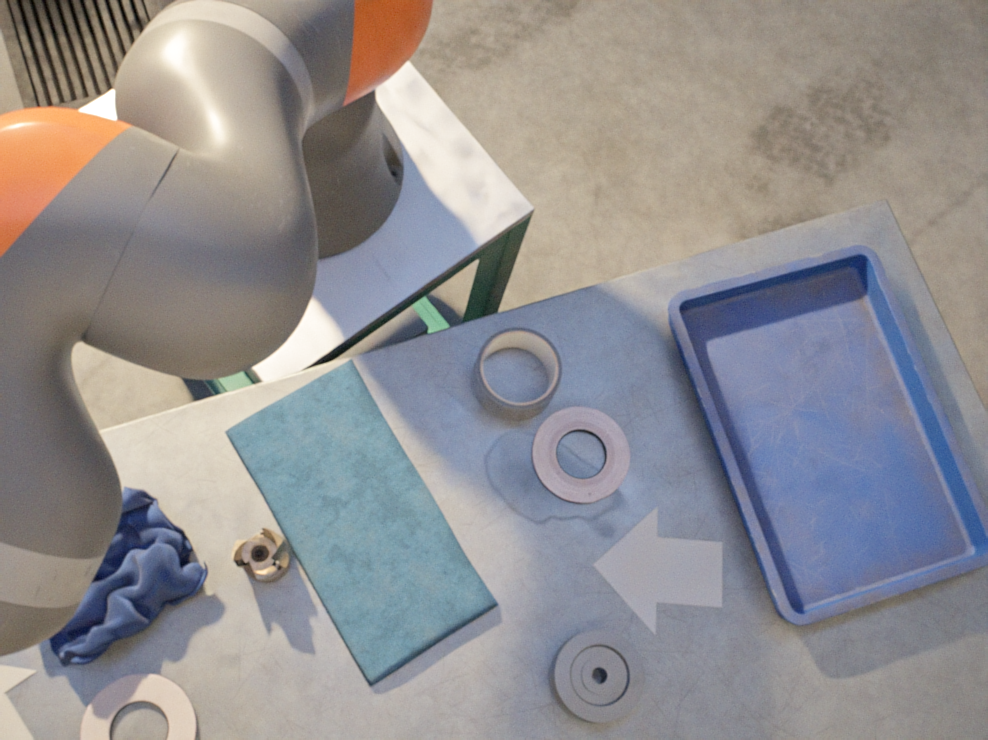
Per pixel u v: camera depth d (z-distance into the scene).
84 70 2.290
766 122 2.448
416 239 1.387
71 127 0.680
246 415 1.223
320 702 1.151
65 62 2.485
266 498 1.196
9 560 0.680
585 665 1.163
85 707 1.123
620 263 2.315
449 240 1.392
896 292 1.359
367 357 1.257
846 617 1.242
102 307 0.684
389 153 1.371
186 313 0.690
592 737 1.174
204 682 1.143
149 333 0.695
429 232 1.391
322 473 1.206
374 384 1.250
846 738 1.205
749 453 1.275
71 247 0.667
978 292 2.396
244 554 1.138
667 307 1.317
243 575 1.177
